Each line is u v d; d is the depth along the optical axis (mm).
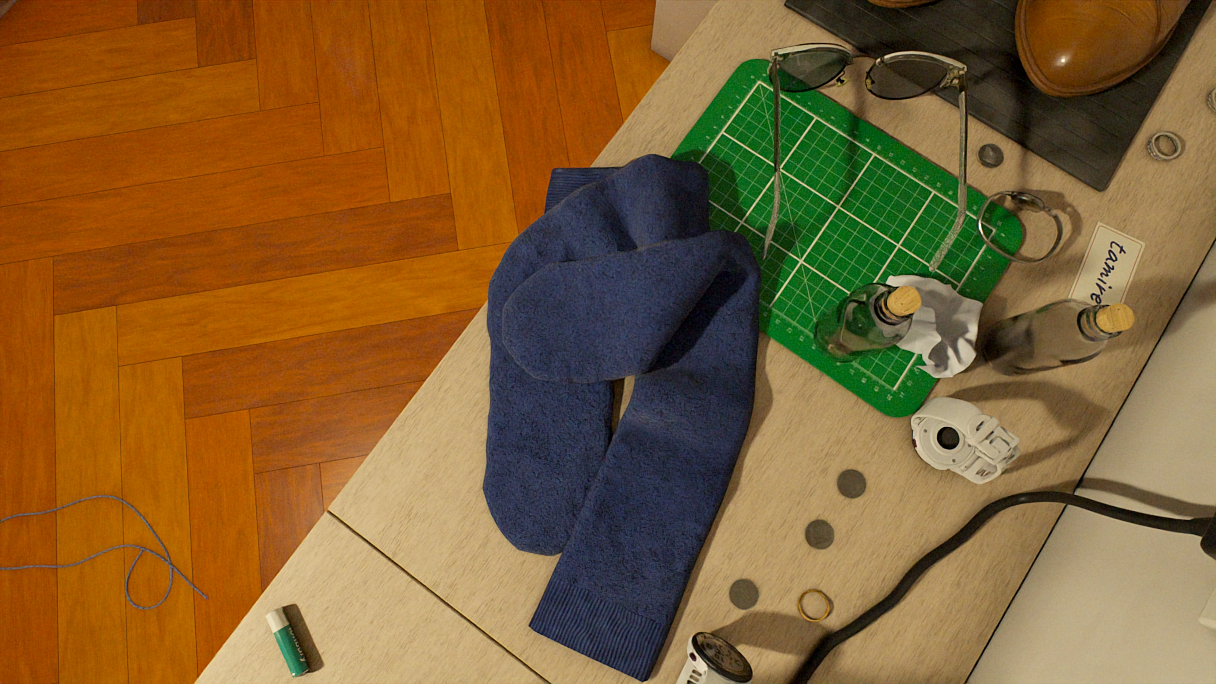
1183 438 374
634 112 477
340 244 1382
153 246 1382
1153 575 335
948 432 423
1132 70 464
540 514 417
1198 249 457
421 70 1456
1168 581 325
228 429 1310
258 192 1404
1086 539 393
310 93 1447
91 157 1420
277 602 415
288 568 419
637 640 403
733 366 433
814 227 457
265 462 1298
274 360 1336
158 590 1254
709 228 437
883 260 453
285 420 1313
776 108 418
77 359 1337
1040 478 428
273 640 411
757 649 409
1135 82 477
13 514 1280
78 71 1458
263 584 1255
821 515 424
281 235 1386
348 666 408
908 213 459
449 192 1403
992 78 477
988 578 417
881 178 464
